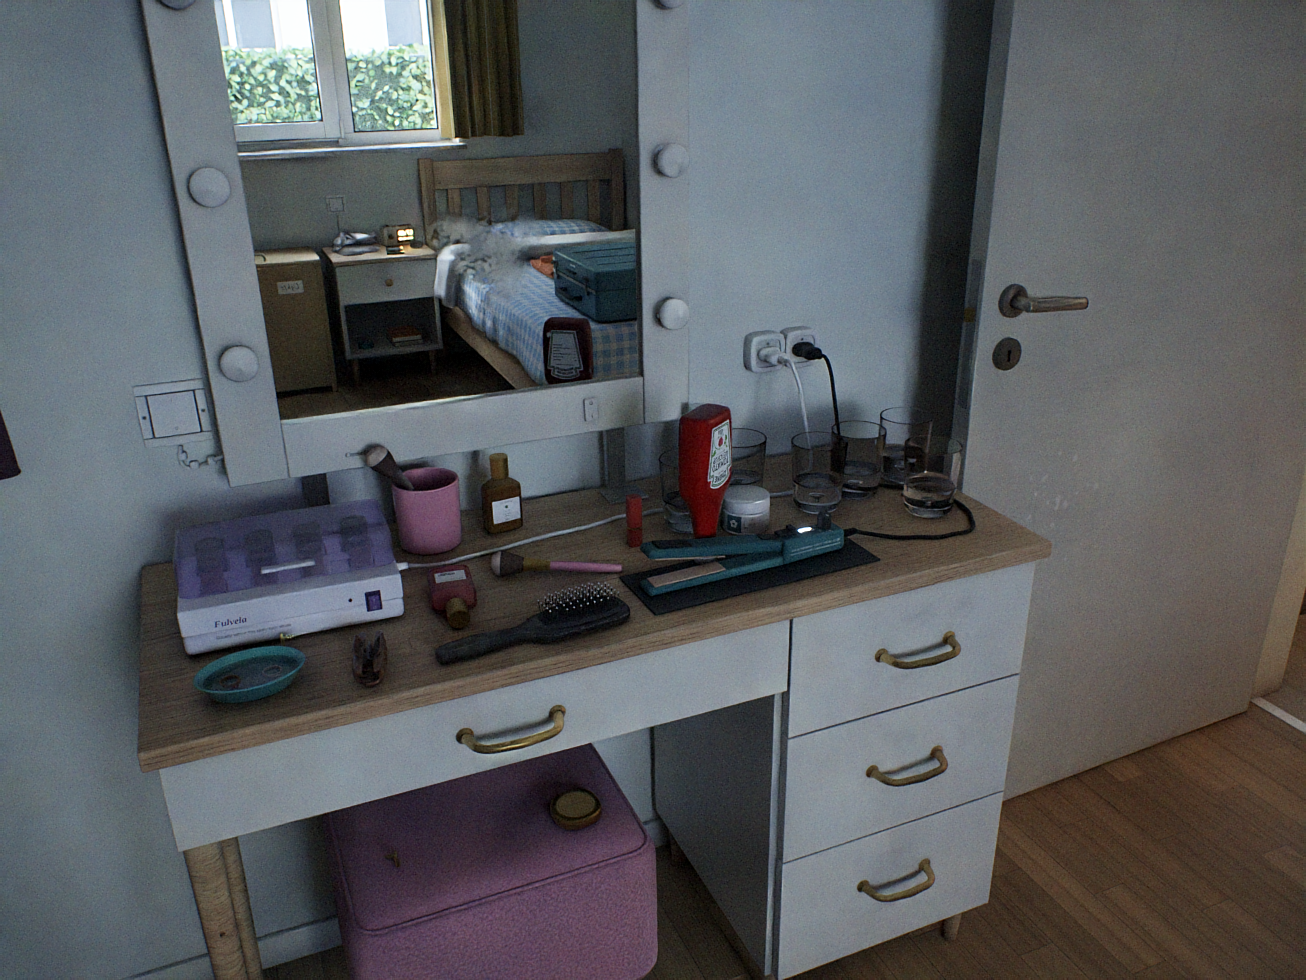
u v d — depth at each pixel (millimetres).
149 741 1067
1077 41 1536
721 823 1654
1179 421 1923
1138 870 1926
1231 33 1656
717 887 1716
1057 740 2098
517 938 1329
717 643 1308
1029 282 1655
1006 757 1608
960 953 1756
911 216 1743
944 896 1668
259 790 1131
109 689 1491
